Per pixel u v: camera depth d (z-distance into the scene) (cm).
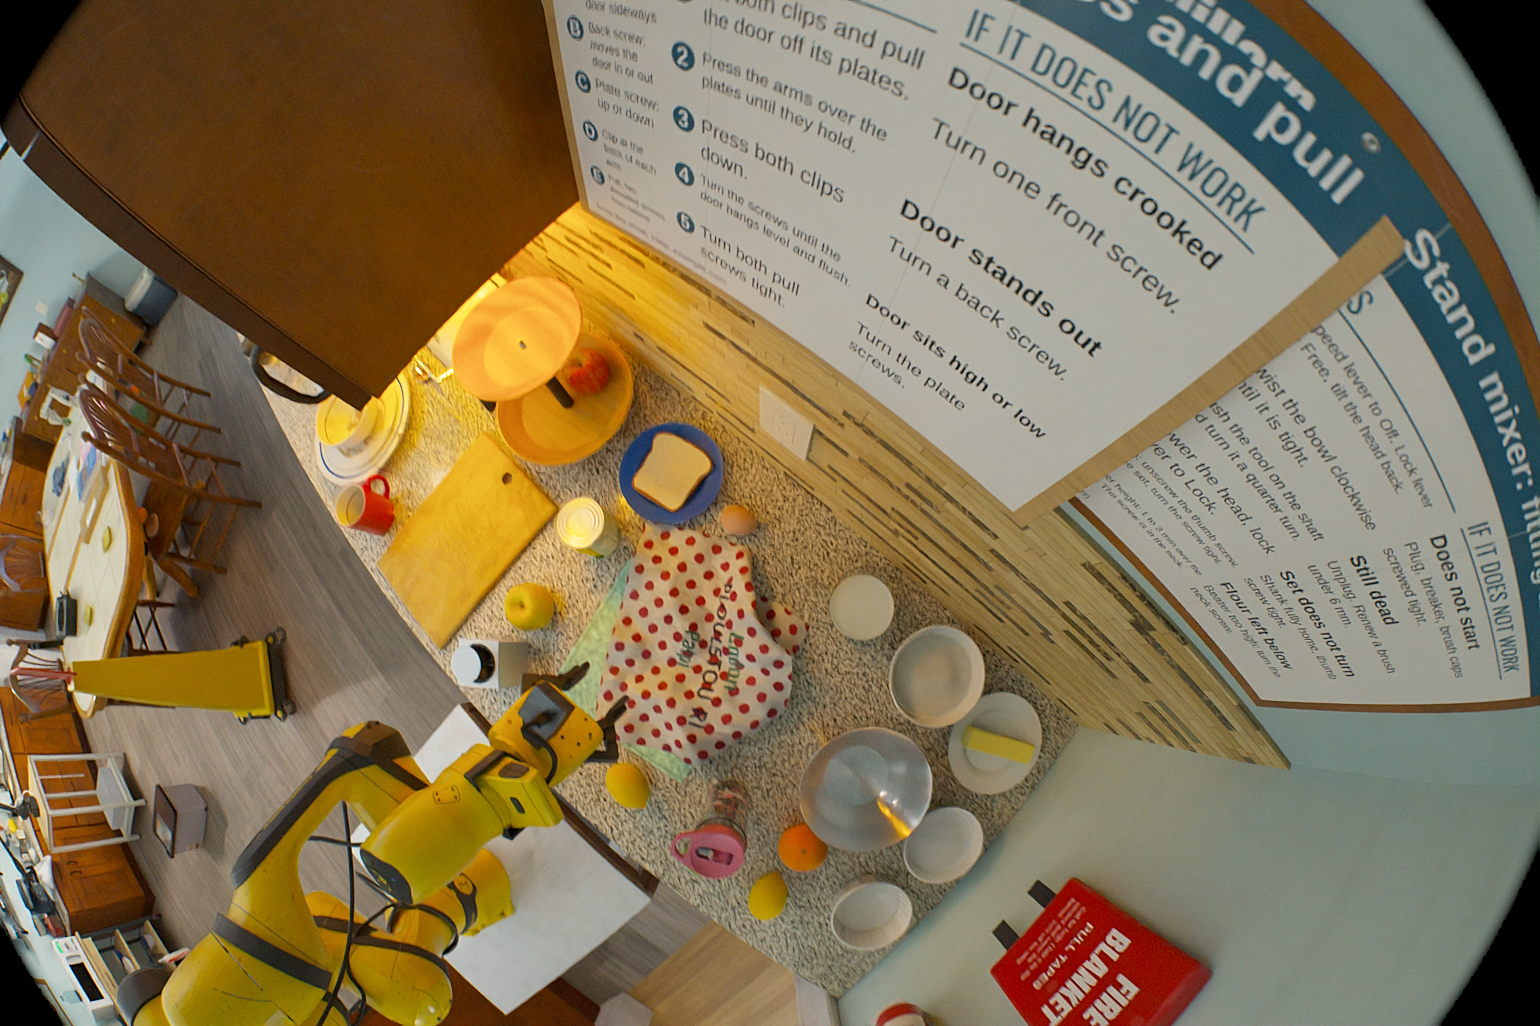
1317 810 24.9
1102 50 10.1
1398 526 11.7
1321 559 17.2
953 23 12.6
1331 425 13.0
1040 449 27.3
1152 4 7.5
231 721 160.9
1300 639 21.6
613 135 29.7
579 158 34.3
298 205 22.3
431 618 79.3
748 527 79.9
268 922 22.3
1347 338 10.2
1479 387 5.2
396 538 82.4
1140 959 29.3
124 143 8.5
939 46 13.8
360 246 29.0
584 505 74.3
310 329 29.7
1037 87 12.8
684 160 28.1
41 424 133.9
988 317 23.3
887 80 16.5
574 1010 129.4
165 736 156.9
